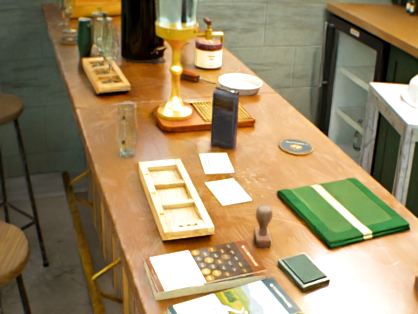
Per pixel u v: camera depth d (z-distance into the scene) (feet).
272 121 5.822
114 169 4.683
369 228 4.204
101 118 5.525
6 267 5.144
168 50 7.575
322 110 12.665
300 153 5.217
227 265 3.639
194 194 4.259
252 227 4.147
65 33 7.950
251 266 3.654
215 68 7.037
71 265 9.508
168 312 3.257
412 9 11.735
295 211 4.374
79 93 6.036
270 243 3.941
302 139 5.520
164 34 5.139
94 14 8.784
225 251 3.763
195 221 3.955
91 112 5.630
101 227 9.587
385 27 10.545
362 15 11.217
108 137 5.180
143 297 3.405
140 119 5.577
